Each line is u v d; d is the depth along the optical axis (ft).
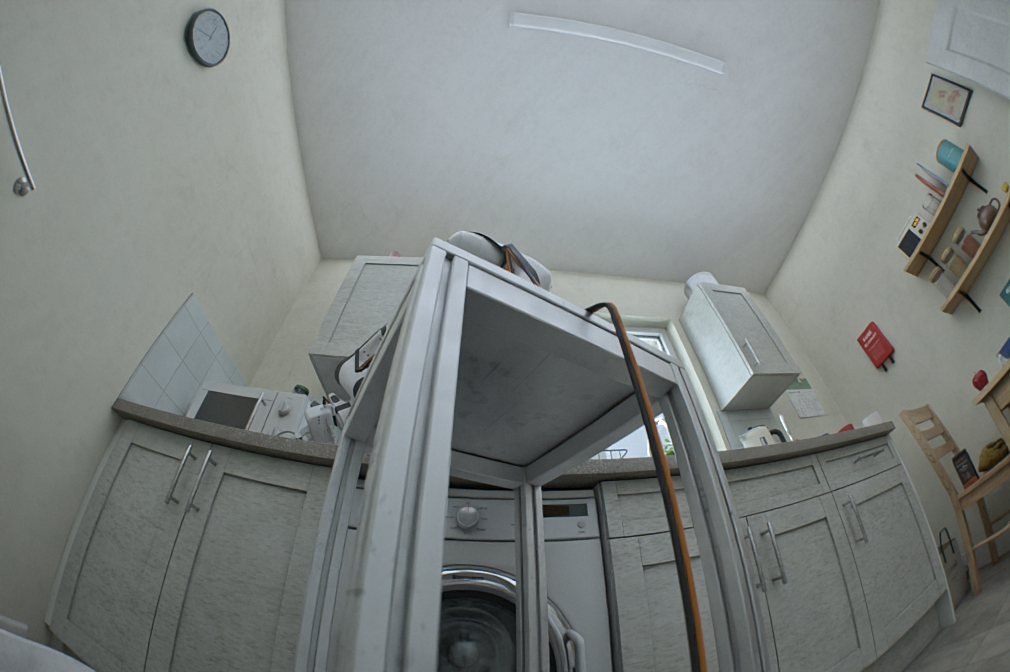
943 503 2.256
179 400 3.340
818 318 6.179
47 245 1.441
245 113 4.000
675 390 1.380
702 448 1.150
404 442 0.617
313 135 5.746
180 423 2.335
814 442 2.579
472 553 2.169
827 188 5.619
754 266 7.595
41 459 1.312
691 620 0.507
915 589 1.246
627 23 4.318
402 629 0.411
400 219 7.103
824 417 5.157
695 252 7.448
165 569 1.550
